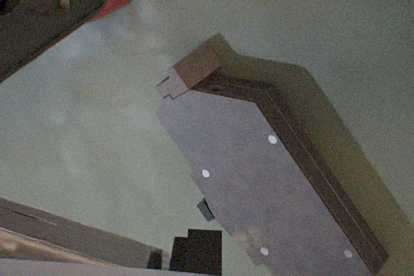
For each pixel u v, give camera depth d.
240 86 0.574
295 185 0.571
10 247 0.155
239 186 0.589
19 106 0.667
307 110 0.571
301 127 0.577
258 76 0.576
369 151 0.565
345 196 0.581
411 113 0.543
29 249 0.155
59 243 0.166
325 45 0.548
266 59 0.569
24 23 0.495
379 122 0.554
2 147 0.691
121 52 0.611
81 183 0.672
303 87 0.566
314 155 0.576
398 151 0.556
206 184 0.599
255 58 0.571
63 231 0.205
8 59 0.491
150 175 0.643
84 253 0.165
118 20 0.602
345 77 0.551
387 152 0.560
